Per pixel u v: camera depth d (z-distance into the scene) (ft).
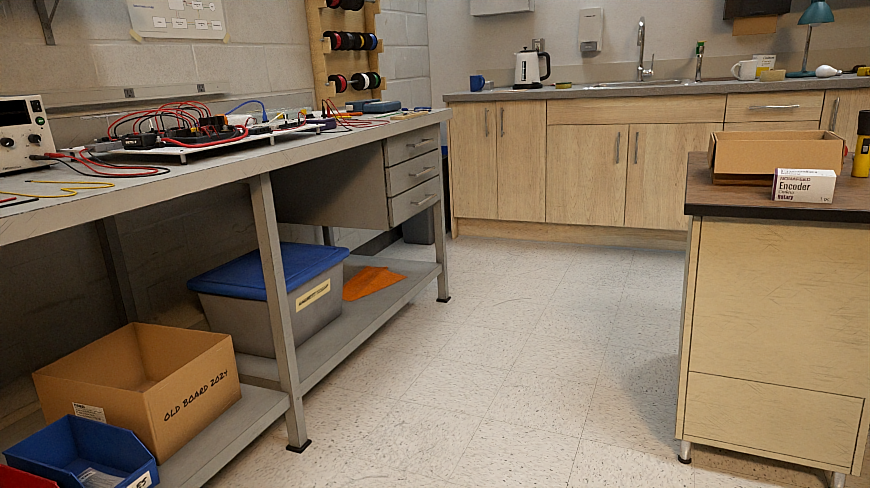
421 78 12.700
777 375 4.522
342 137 5.546
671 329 7.599
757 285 4.379
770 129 9.096
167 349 5.513
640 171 10.053
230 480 5.257
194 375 4.778
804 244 4.171
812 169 4.262
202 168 4.017
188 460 4.546
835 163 4.416
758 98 9.034
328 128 6.110
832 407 4.436
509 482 5.024
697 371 4.765
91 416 4.602
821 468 4.609
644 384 6.383
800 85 8.665
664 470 5.079
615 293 8.821
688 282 4.573
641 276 9.431
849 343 4.254
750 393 4.648
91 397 4.529
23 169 4.172
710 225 4.380
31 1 5.225
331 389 6.621
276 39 8.212
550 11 11.643
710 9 10.554
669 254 10.371
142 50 6.259
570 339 7.470
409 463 5.328
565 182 10.641
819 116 8.798
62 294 5.652
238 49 7.545
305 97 8.784
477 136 11.058
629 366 6.760
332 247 6.893
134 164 4.361
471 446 5.512
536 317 8.153
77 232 5.739
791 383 4.500
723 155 4.703
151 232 6.517
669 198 9.998
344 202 7.151
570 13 11.505
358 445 5.621
